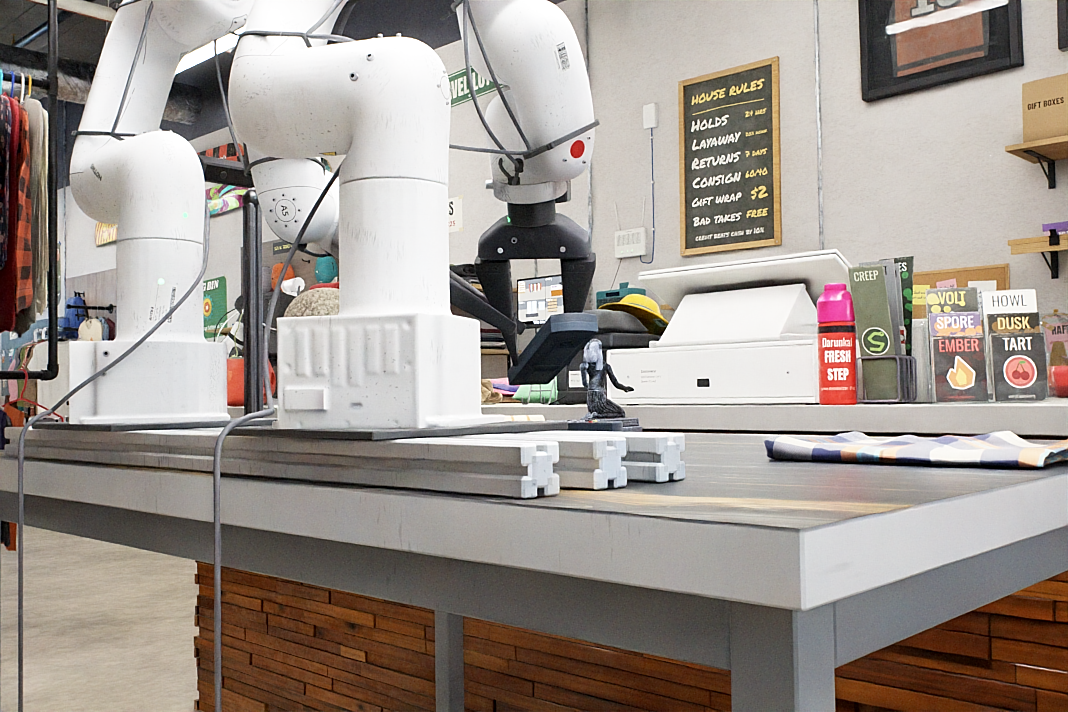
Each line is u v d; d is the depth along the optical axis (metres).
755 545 0.441
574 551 0.513
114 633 4.065
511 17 0.930
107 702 3.141
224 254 7.892
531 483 0.559
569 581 0.528
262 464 0.737
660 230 4.998
